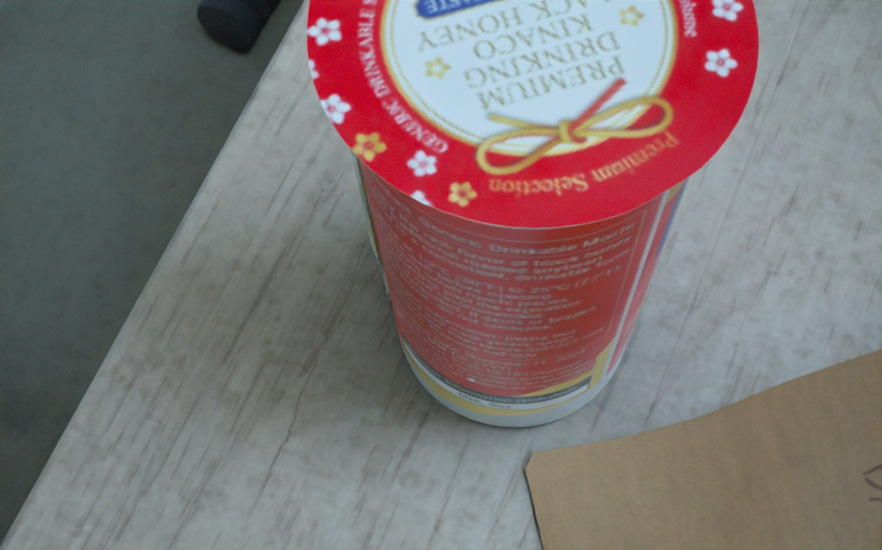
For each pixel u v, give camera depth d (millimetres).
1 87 1250
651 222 266
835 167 370
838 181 368
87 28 1273
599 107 249
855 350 349
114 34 1270
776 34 386
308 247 362
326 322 354
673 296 356
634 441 338
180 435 342
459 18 256
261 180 370
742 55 252
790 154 371
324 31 255
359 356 350
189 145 1224
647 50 253
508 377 313
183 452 341
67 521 334
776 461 323
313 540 332
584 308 285
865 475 315
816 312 353
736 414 333
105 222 1196
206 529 333
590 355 312
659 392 345
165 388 347
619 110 248
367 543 331
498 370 310
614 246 264
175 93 1245
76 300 1168
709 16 256
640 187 242
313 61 253
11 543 332
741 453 328
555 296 276
